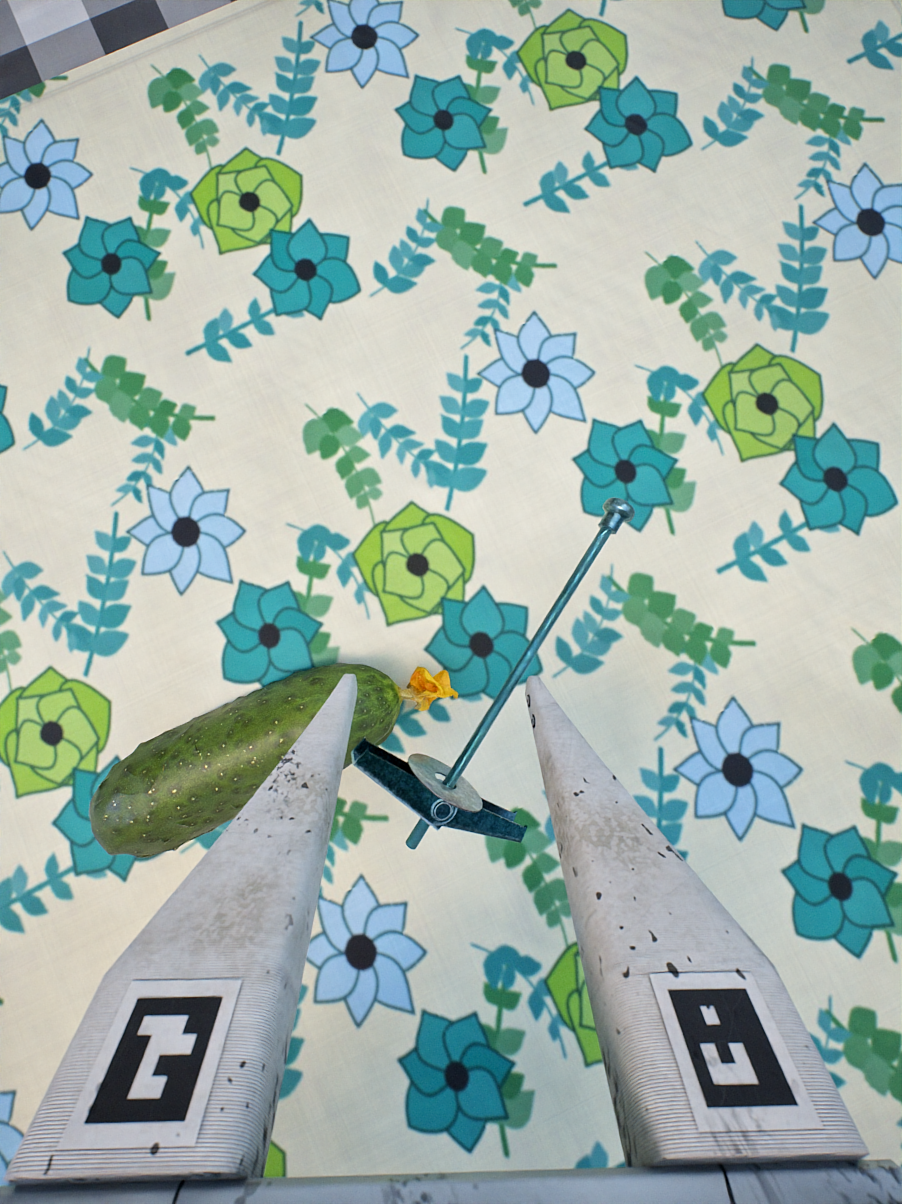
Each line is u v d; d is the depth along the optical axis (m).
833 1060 0.218
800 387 0.248
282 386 0.252
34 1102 0.221
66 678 0.239
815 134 0.262
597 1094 0.218
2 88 0.272
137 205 0.263
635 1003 0.077
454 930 0.225
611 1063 0.080
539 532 0.243
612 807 0.109
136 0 0.276
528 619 0.239
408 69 0.269
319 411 0.251
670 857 0.098
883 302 0.252
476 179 0.262
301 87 0.269
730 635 0.237
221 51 0.272
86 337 0.256
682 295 0.254
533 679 0.151
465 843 0.229
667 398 0.249
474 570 0.242
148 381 0.253
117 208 0.263
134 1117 0.064
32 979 0.226
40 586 0.244
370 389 0.251
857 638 0.236
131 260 0.260
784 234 0.256
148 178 0.265
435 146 0.264
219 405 0.252
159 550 0.245
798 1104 0.067
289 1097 0.220
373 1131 0.218
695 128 0.263
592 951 0.089
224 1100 0.066
